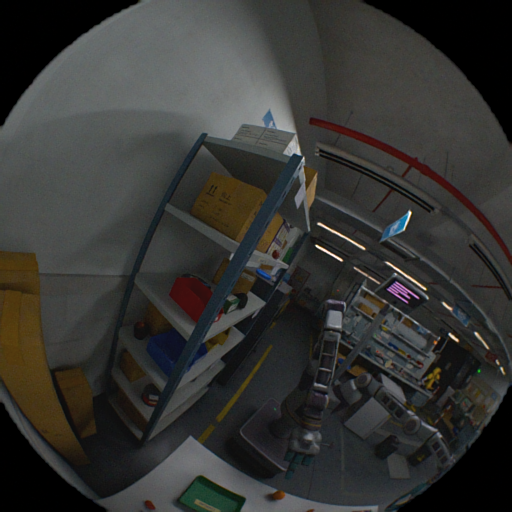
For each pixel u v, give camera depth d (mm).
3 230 159
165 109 431
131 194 527
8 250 194
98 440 511
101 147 348
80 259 461
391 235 1379
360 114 1185
